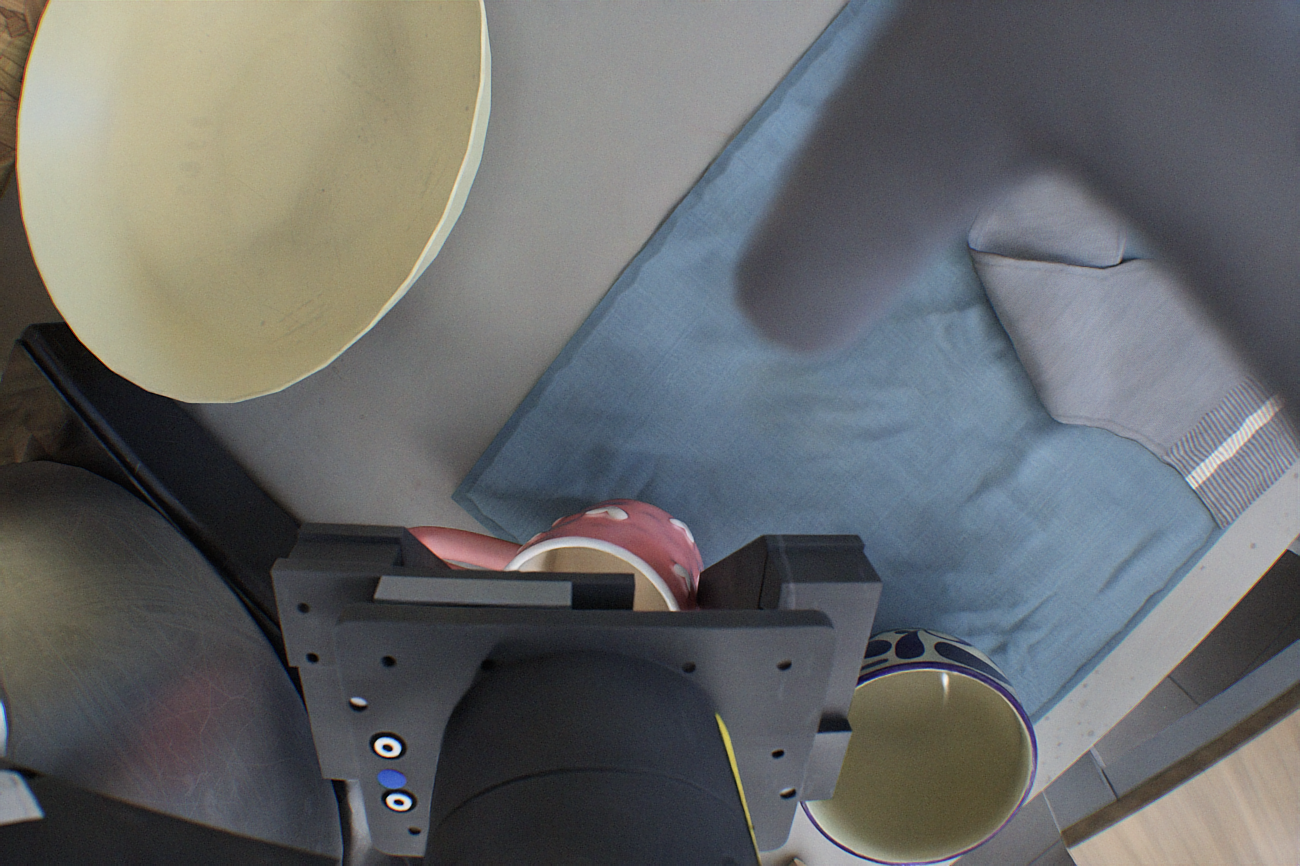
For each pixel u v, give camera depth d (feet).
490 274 1.041
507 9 0.977
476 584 0.524
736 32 0.931
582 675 0.474
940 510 0.979
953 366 0.946
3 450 1.013
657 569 0.826
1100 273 0.875
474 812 0.392
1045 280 0.870
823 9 0.906
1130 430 0.907
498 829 0.372
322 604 0.525
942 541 0.985
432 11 0.930
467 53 0.908
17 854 0.224
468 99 0.920
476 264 1.042
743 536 1.032
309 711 0.582
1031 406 0.935
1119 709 0.976
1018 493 0.957
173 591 0.858
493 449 1.075
